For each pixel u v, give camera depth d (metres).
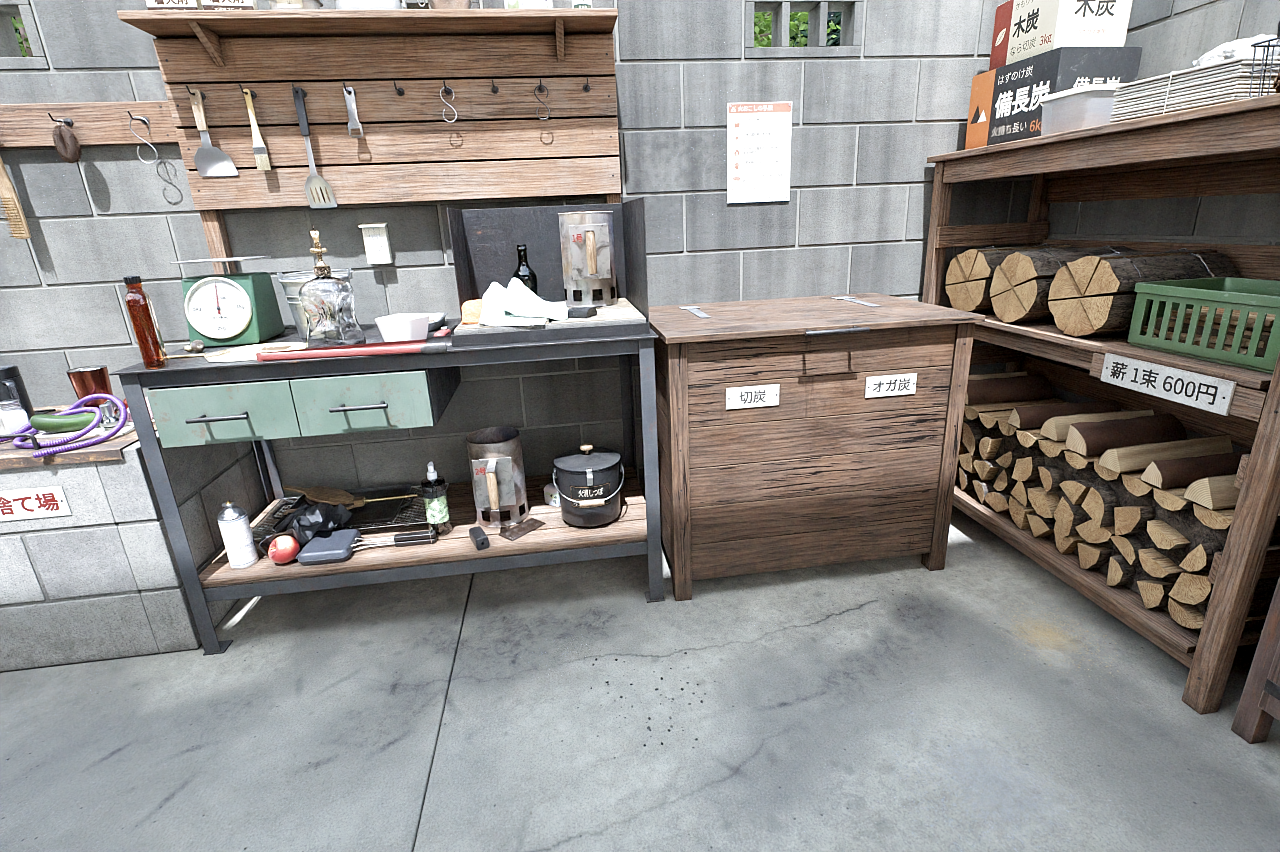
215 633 1.684
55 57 1.719
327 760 1.337
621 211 1.969
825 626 1.697
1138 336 1.486
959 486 2.207
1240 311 1.260
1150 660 1.517
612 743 1.347
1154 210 1.801
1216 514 1.322
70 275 1.884
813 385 1.696
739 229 2.117
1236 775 1.207
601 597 1.874
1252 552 1.227
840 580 1.905
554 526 1.860
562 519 1.902
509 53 1.799
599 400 2.232
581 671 1.568
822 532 1.842
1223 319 1.293
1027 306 1.776
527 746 1.350
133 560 1.616
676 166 2.028
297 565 1.706
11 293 1.877
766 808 1.184
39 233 1.840
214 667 1.645
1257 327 1.231
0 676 1.648
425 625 1.780
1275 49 1.239
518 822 1.178
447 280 2.037
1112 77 1.725
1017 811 1.155
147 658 1.693
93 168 1.809
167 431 1.504
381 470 2.199
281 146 1.791
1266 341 1.241
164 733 1.431
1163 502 1.429
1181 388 1.325
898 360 1.708
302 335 1.784
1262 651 1.234
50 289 1.888
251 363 1.473
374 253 1.950
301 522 1.734
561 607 1.834
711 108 1.989
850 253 2.200
